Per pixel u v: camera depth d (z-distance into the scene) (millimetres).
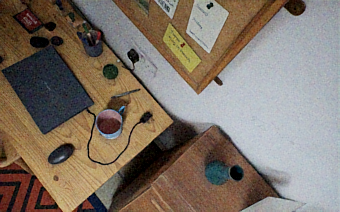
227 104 580
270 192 652
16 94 893
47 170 834
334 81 320
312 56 322
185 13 465
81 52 991
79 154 869
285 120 451
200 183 627
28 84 889
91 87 953
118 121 923
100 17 904
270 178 654
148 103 974
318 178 485
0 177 1436
